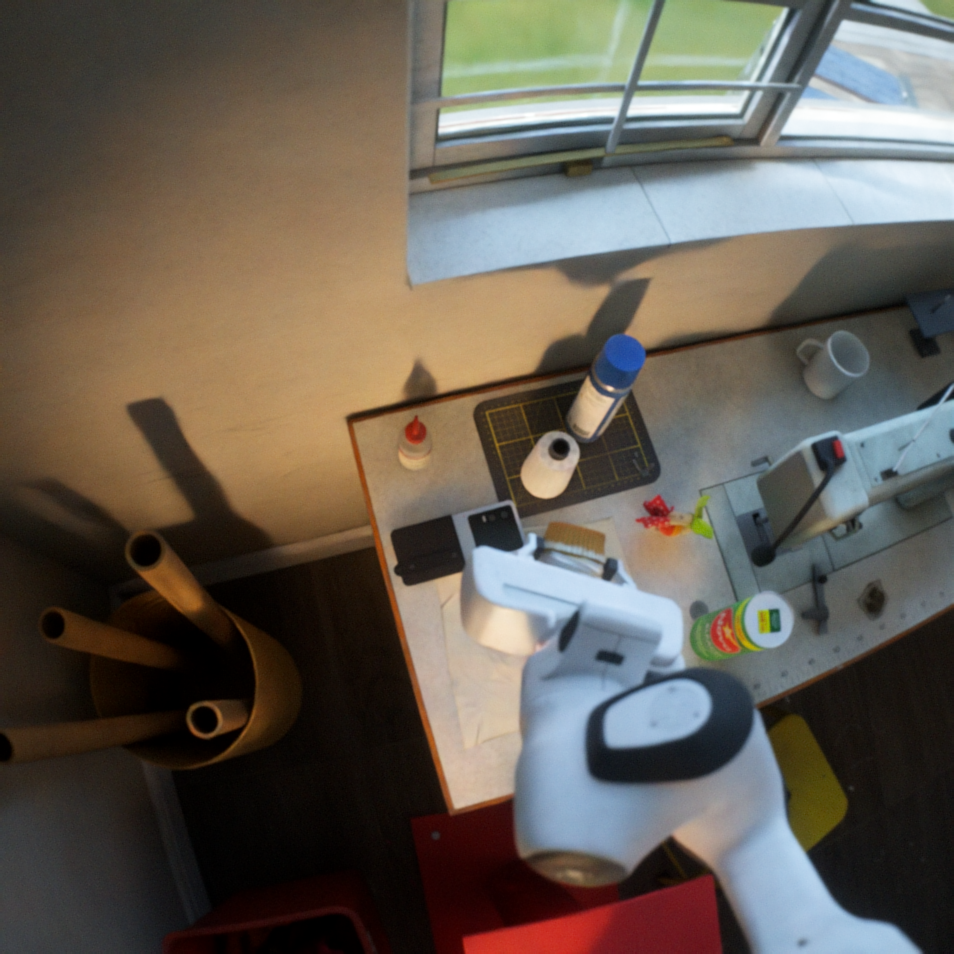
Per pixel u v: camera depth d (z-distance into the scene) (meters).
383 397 0.978
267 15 0.378
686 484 0.986
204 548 1.405
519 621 0.551
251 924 0.981
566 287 0.826
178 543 1.329
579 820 0.393
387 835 1.461
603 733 0.420
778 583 0.942
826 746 1.578
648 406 1.024
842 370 0.965
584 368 1.039
